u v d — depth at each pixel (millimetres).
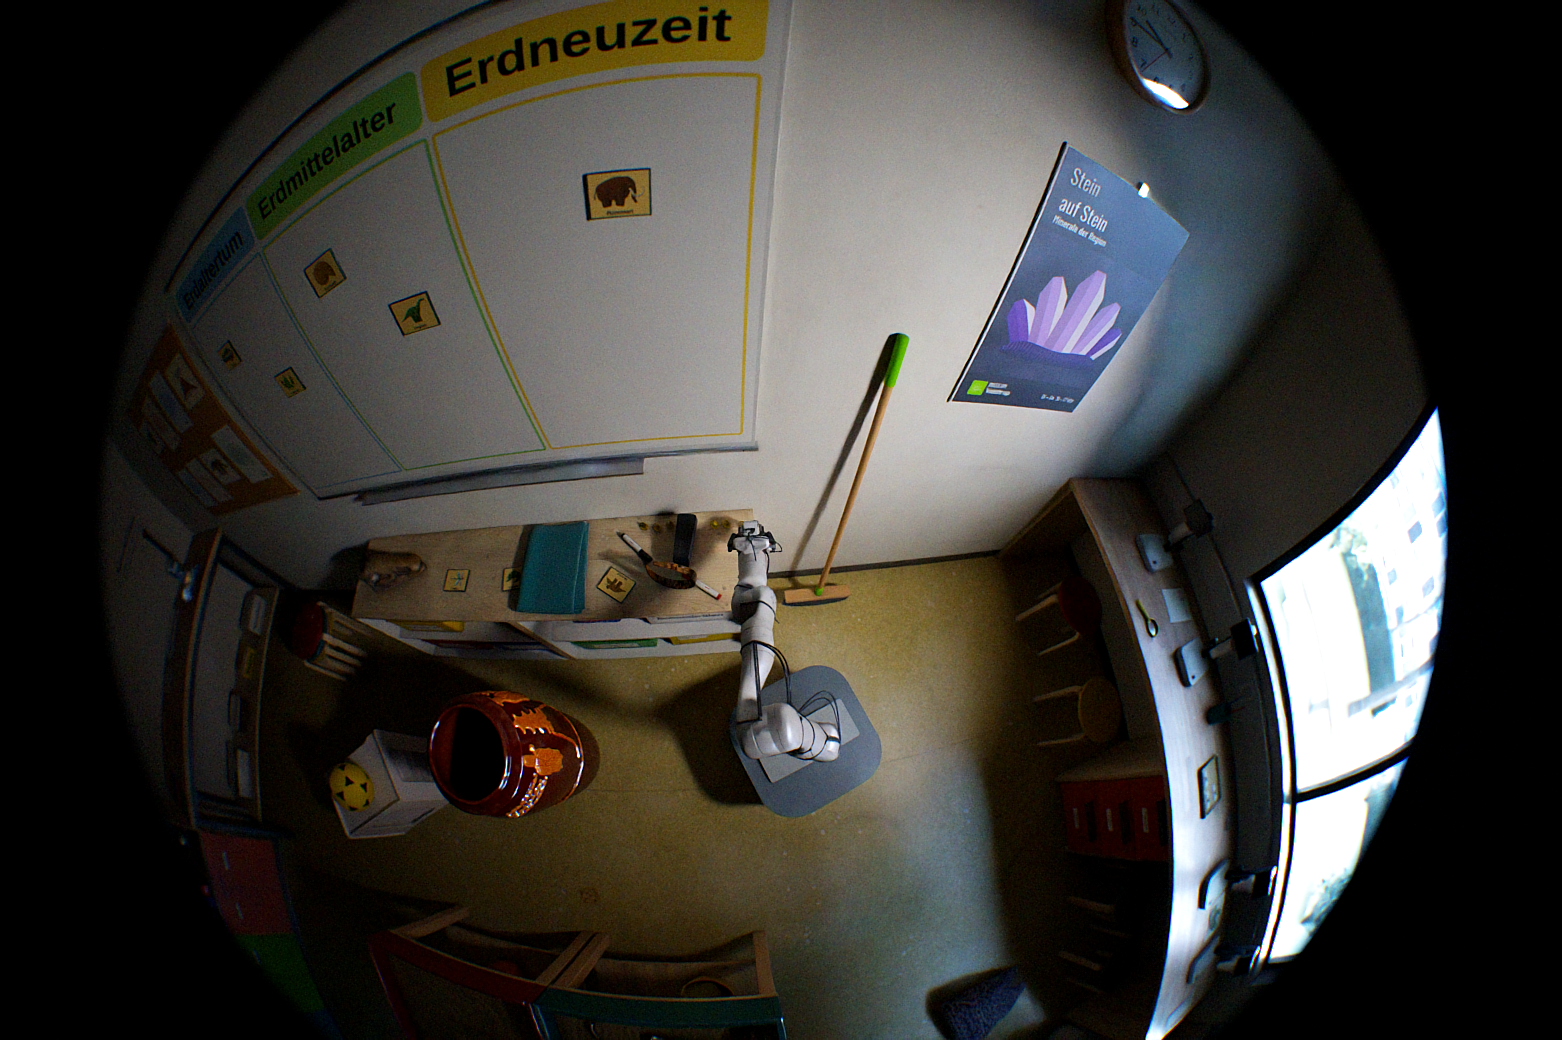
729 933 1075
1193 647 984
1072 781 1321
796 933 1089
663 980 825
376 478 848
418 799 940
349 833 695
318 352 463
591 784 1344
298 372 468
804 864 1253
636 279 591
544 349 673
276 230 193
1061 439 1155
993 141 401
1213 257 455
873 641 1753
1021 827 1310
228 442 466
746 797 1385
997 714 1595
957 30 233
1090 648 1772
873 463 1185
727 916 1116
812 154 450
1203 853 568
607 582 1147
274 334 356
